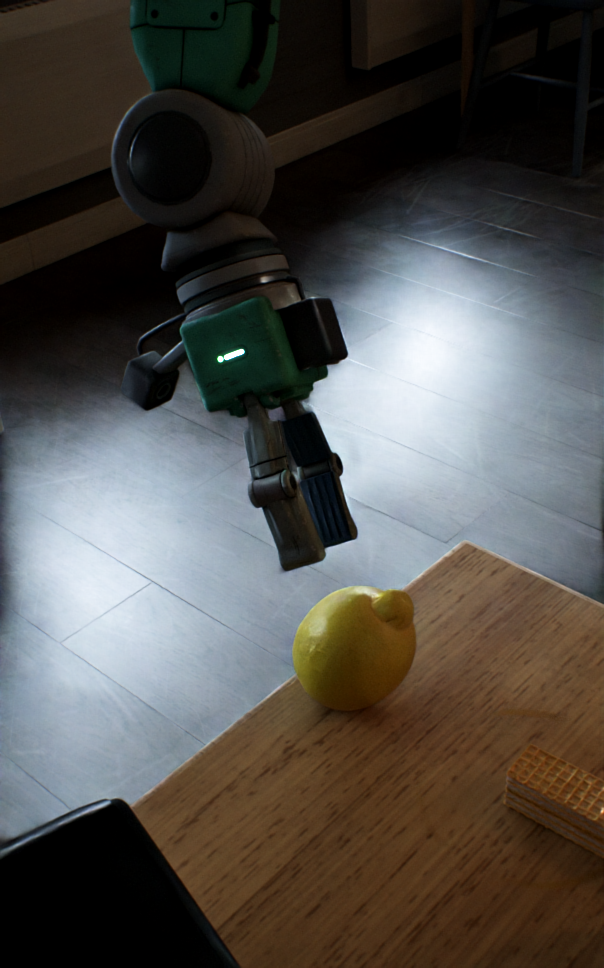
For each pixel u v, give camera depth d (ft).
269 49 2.141
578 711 2.225
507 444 7.376
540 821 2.013
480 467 7.183
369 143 11.961
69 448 7.570
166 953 1.287
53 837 1.420
